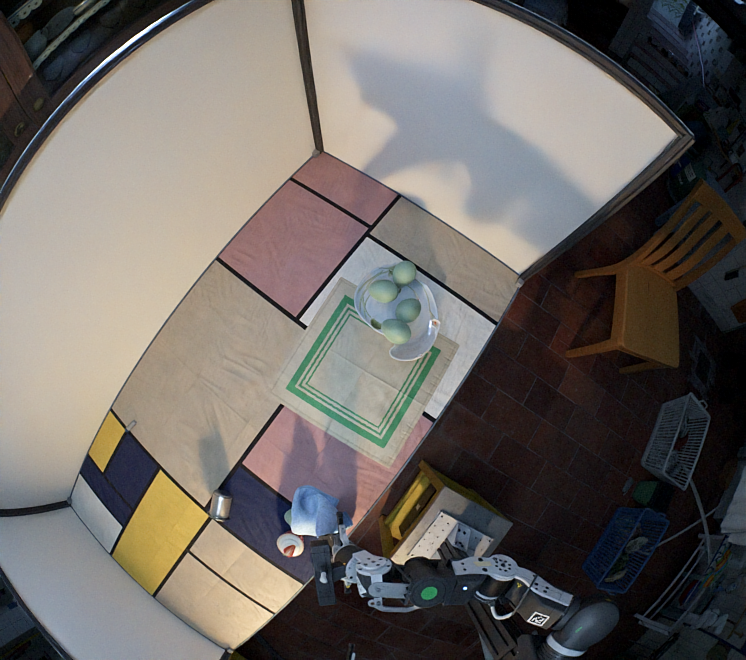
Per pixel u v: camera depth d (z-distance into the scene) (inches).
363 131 30.21
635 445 56.89
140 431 29.06
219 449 29.21
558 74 13.62
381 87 23.41
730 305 55.40
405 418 30.64
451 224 35.38
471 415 58.34
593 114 14.32
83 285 19.10
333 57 22.70
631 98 11.37
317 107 30.42
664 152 12.18
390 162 32.32
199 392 30.48
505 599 15.33
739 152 37.47
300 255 34.29
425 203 35.05
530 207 25.22
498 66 15.81
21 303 13.36
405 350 31.92
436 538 35.96
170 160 20.46
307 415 30.41
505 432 57.66
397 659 44.05
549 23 10.65
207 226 29.63
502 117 19.34
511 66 15.23
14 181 8.23
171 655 14.63
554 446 57.04
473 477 55.52
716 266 53.20
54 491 22.14
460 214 32.74
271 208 35.61
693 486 46.01
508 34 13.20
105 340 24.47
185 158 21.68
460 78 18.45
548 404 59.08
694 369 61.54
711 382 60.71
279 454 29.42
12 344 13.34
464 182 28.11
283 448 29.58
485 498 54.52
